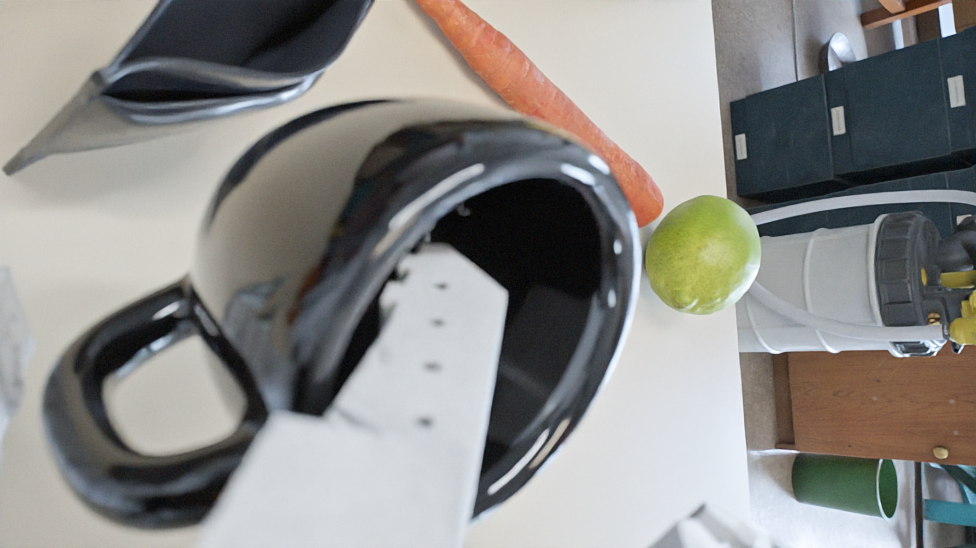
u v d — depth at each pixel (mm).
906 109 1770
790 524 2145
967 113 1673
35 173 179
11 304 94
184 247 204
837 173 1895
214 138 213
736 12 2230
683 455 380
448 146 78
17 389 92
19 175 176
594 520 322
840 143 1891
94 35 192
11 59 177
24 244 175
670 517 366
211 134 213
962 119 1680
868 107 1837
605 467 331
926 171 1890
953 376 1761
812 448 2014
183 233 204
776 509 2088
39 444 173
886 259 1225
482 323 91
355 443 56
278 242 78
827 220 1836
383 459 55
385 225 73
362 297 73
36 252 177
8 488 168
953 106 1695
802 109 1959
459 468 55
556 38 337
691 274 331
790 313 1313
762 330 1417
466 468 55
